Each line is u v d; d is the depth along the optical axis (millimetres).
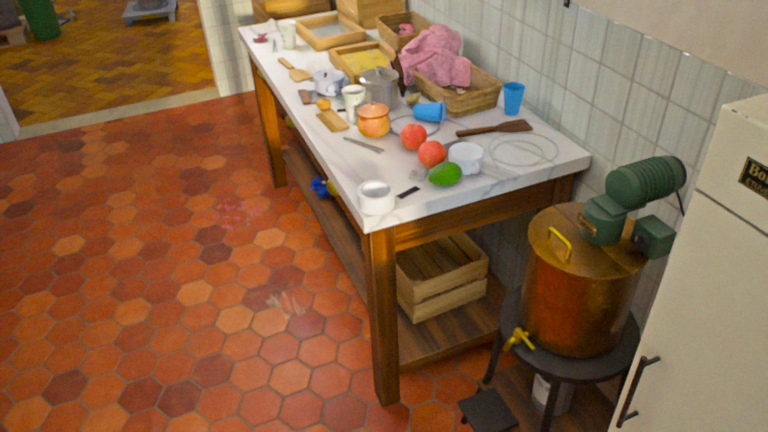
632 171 1321
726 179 757
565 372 1463
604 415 1762
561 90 1827
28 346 2410
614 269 1313
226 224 3034
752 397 810
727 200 764
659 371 985
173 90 4404
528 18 1884
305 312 2512
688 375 921
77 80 4644
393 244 1672
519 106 1952
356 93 1967
